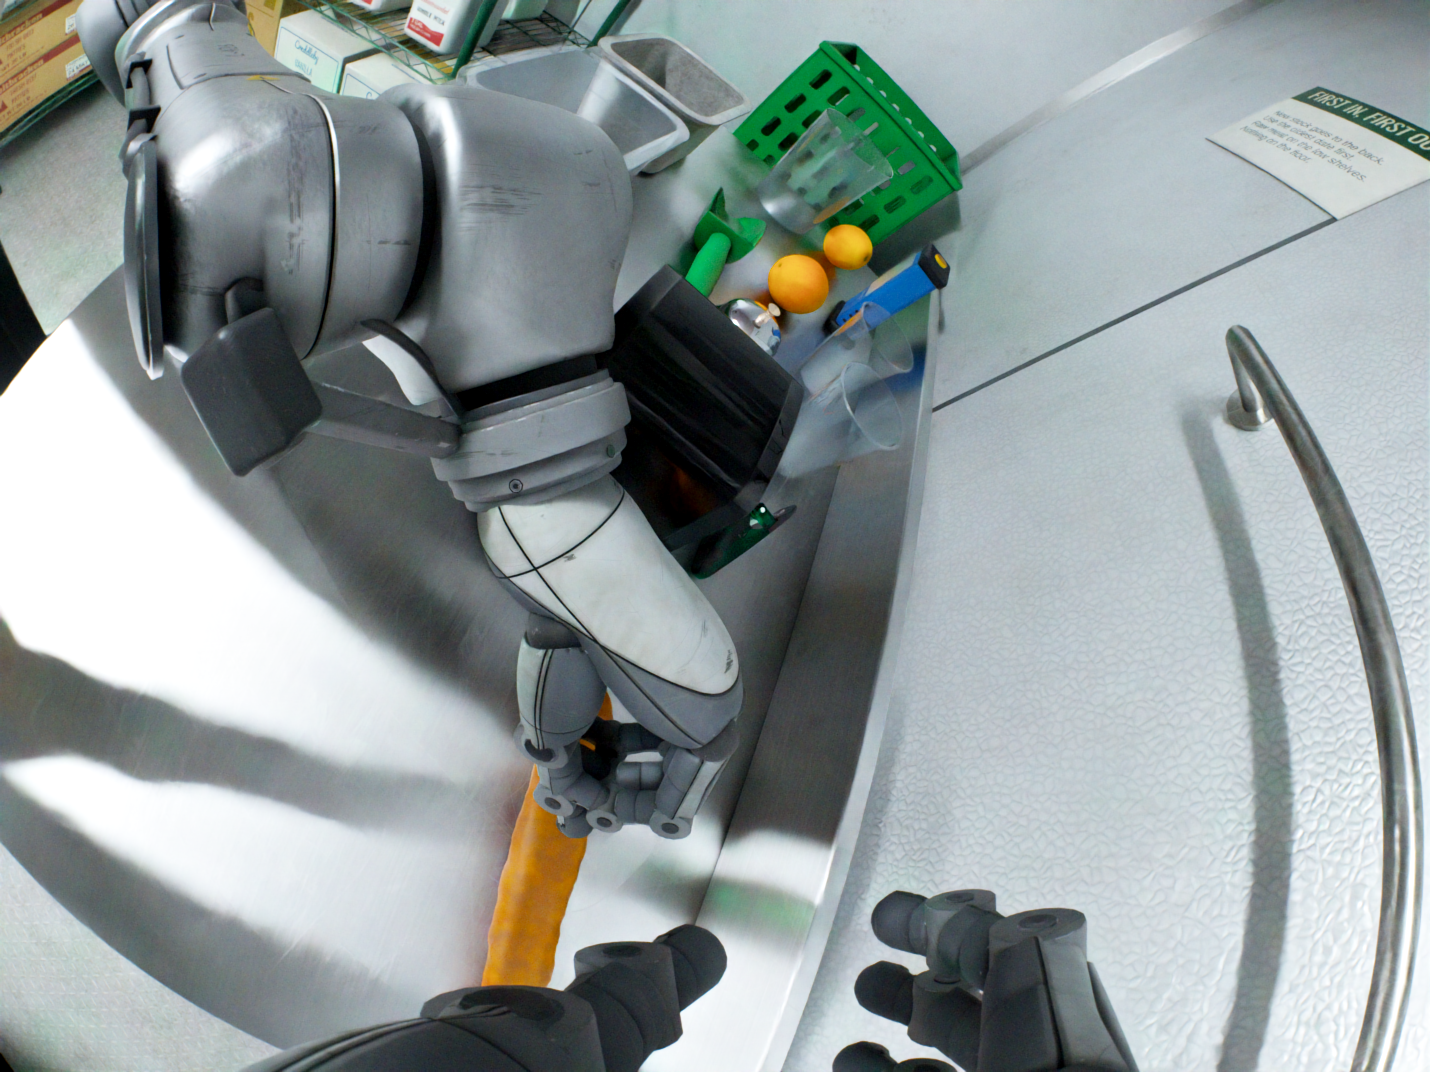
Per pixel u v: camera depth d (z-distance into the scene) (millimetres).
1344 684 116
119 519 133
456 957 188
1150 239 370
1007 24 657
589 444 139
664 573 168
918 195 720
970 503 392
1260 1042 55
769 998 207
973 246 685
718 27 842
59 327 97
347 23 595
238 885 128
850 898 255
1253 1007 69
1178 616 209
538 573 136
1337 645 126
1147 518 255
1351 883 68
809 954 221
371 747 207
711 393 223
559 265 121
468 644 260
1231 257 273
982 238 678
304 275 66
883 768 304
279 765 170
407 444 107
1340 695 115
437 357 110
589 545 143
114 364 134
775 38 841
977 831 229
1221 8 375
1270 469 195
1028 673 267
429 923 189
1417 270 110
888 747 312
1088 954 142
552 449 129
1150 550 244
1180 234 336
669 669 150
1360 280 157
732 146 618
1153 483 263
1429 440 103
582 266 130
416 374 114
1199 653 189
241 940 114
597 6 823
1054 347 413
